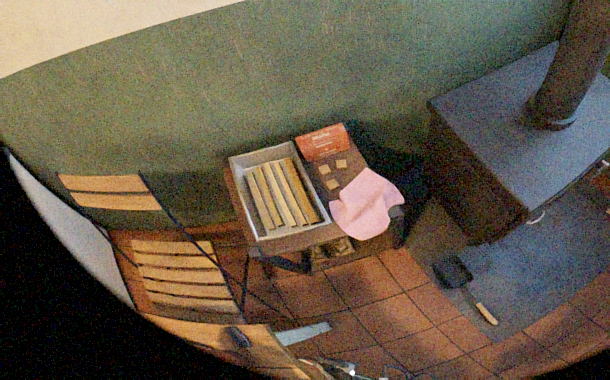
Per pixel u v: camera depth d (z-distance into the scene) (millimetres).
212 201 885
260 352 168
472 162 740
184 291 381
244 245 885
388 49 879
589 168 653
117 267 441
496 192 669
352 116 964
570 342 363
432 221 1120
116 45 487
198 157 748
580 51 608
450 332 586
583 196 1138
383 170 1280
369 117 1007
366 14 780
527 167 643
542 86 752
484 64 1167
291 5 669
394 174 1348
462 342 522
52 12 357
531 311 626
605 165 829
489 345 482
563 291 686
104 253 433
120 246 602
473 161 702
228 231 963
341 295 767
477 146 709
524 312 630
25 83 321
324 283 814
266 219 616
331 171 792
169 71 586
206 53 618
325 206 690
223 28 613
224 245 887
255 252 515
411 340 552
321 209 633
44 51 361
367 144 1096
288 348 424
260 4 631
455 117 791
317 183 753
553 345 382
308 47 747
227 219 996
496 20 1054
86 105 478
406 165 1354
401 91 1010
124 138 580
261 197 675
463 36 1010
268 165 771
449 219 1126
